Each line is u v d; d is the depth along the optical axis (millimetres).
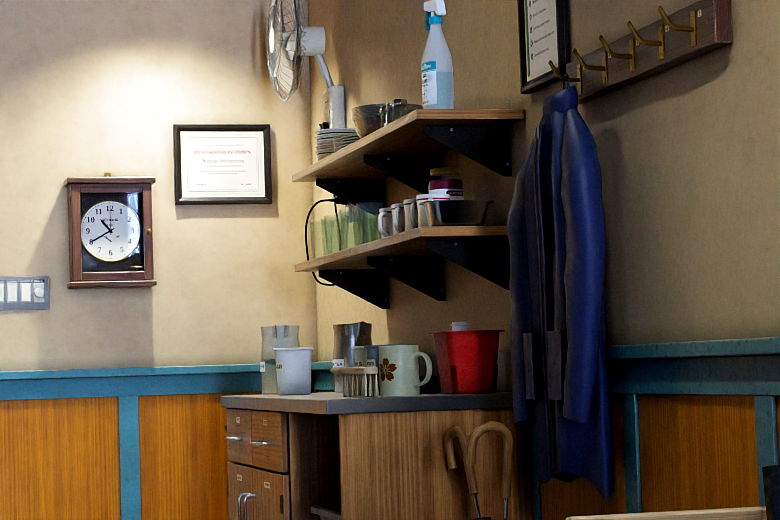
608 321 4158
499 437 4617
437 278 5381
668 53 3721
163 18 6960
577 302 3926
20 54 6828
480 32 5024
